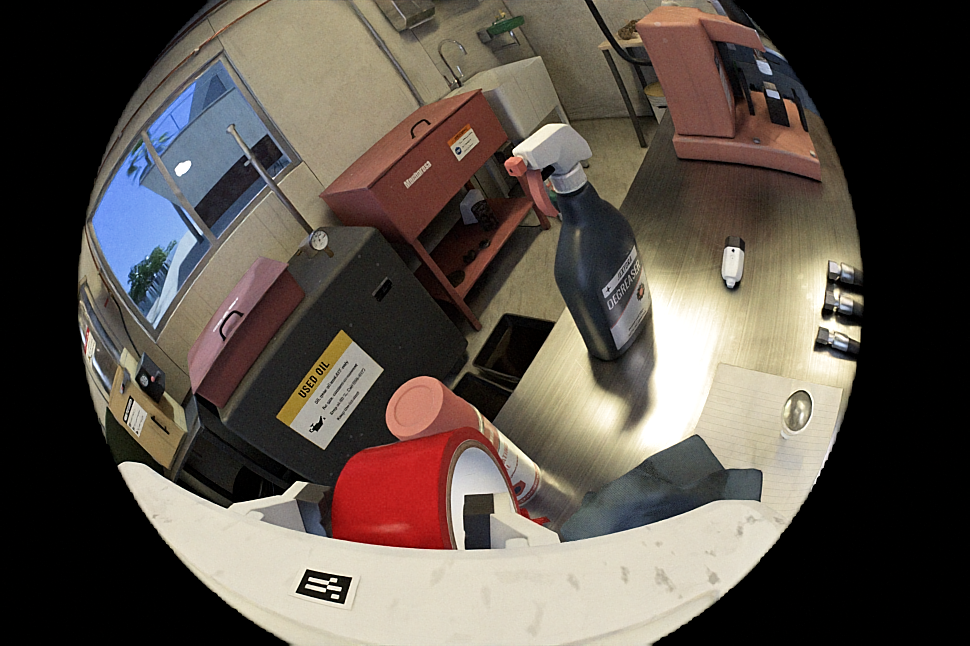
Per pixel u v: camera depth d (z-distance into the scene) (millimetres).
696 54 449
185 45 982
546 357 526
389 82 1987
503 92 1849
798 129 444
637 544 62
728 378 358
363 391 1487
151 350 1277
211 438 1143
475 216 2150
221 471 1572
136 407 918
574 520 278
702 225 527
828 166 389
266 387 1199
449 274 2050
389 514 104
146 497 51
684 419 363
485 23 2375
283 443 1256
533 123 2062
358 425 1487
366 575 58
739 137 534
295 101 1636
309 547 65
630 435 388
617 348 452
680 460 320
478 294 2188
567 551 66
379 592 52
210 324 1378
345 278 1373
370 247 1426
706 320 426
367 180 1487
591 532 259
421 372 1679
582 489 372
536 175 331
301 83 1628
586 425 427
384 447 139
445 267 2119
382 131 2031
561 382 486
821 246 351
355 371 1452
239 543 57
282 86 1559
